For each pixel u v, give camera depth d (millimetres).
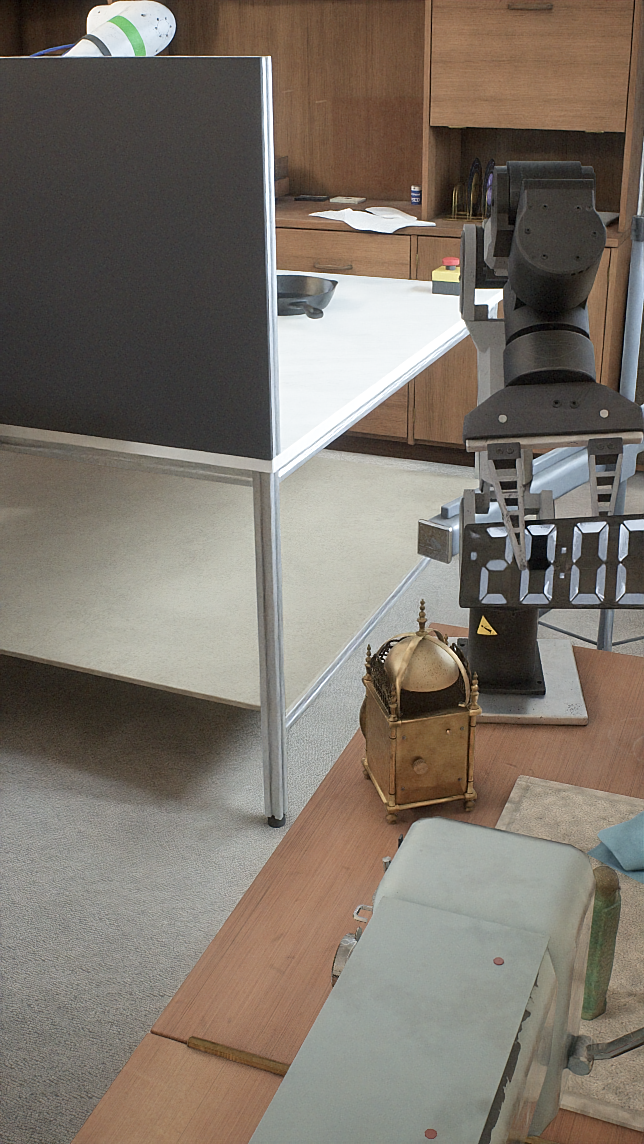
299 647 2398
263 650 2113
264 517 2016
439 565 3274
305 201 4096
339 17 3919
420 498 3085
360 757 1098
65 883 2124
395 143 4014
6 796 2357
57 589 2644
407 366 2462
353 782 1064
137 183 1847
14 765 2452
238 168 1774
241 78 1719
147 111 1795
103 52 2922
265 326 1855
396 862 554
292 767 2436
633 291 2198
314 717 2602
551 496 1145
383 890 539
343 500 3079
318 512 3011
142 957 1958
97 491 3157
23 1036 1808
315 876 951
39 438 2115
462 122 3566
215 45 4104
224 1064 782
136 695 2692
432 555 2006
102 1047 1788
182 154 1799
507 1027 462
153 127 1801
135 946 1981
